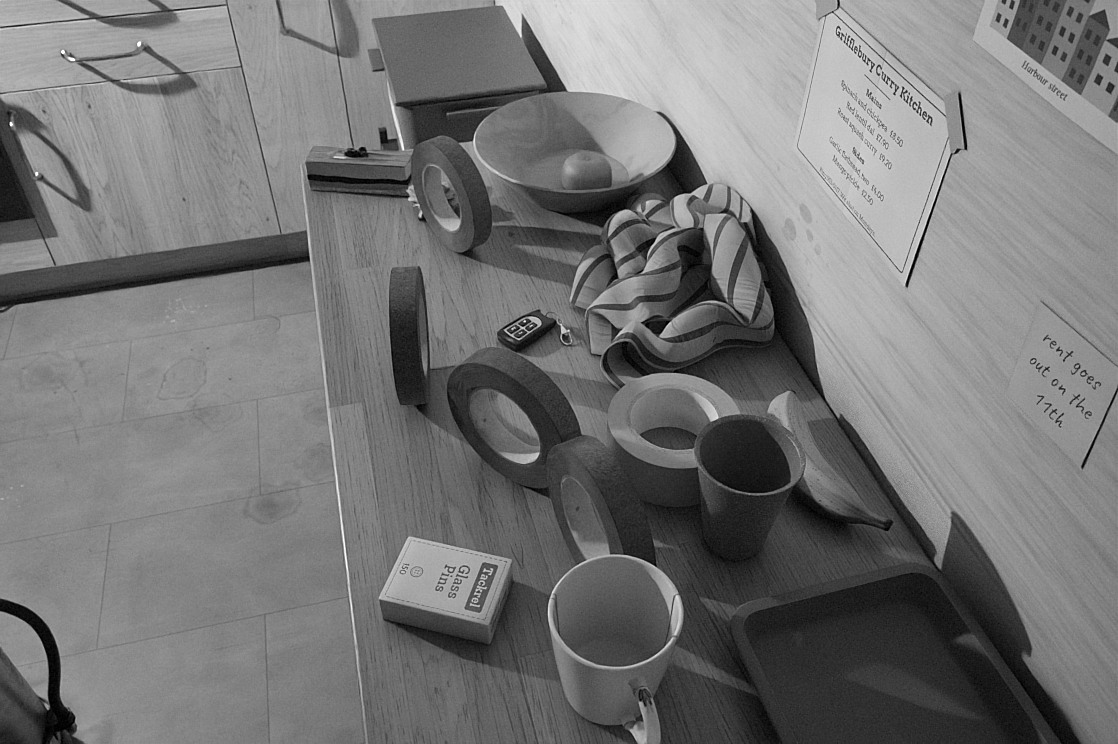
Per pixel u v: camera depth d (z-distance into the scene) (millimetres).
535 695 690
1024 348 624
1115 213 532
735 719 676
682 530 801
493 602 716
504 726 673
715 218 989
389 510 818
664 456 795
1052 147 570
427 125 1683
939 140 675
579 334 990
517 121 1237
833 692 687
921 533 791
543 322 986
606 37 1418
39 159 2209
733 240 958
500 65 1733
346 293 1043
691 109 1133
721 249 955
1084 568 606
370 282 1057
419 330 847
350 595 755
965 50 631
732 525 734
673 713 679
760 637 718
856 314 834
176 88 2181
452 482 841
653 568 651
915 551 784
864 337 827
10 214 2255
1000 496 678
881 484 842
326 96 2283
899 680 693
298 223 2489
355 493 832
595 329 974
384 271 1072
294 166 2381
